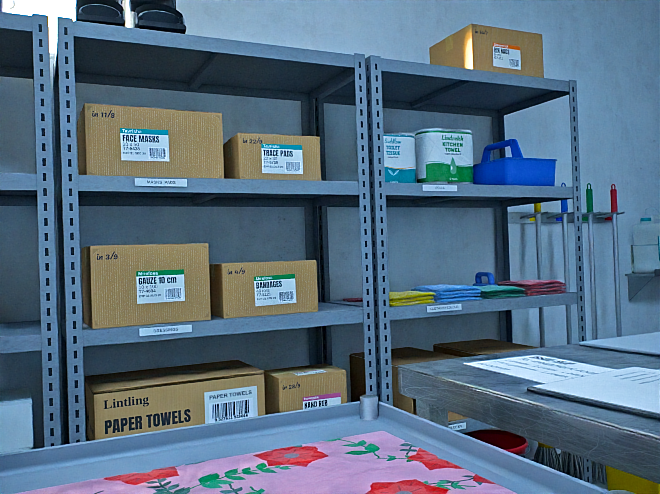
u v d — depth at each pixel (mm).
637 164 3204
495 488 594
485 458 661
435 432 744
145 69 2034
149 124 1750
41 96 1589
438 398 896
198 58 1942
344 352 2459
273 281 1882
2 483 657
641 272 3084
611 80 3138
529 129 2898
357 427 825
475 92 2471
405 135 2226
